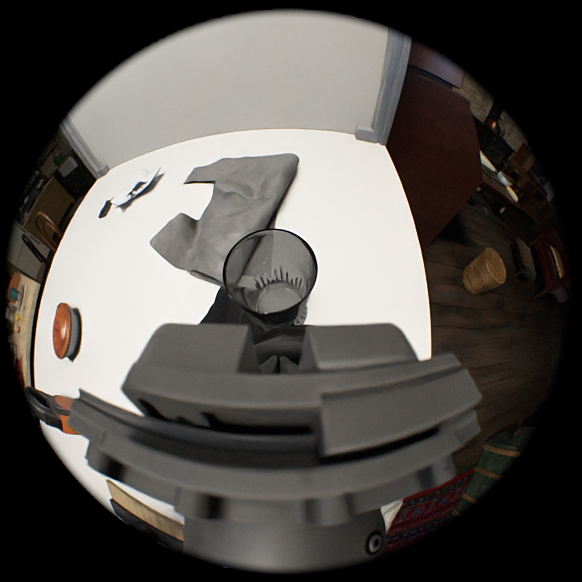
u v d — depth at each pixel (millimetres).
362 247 273
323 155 354
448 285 1070
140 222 318
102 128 269
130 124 309
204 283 264
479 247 1168
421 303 242
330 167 338
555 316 805
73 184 1591
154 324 247
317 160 347
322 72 235
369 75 216
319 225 288
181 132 396
